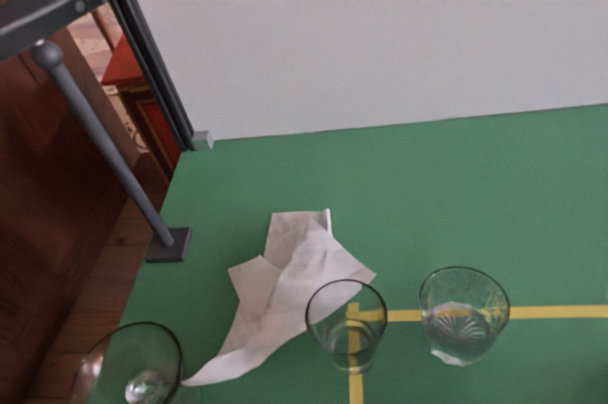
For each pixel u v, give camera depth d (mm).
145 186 1901
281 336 542
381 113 797
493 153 724
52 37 1553
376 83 752
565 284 559
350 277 607
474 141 750
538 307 544
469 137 758
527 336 524
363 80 750
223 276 647
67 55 1619
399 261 616
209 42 717
